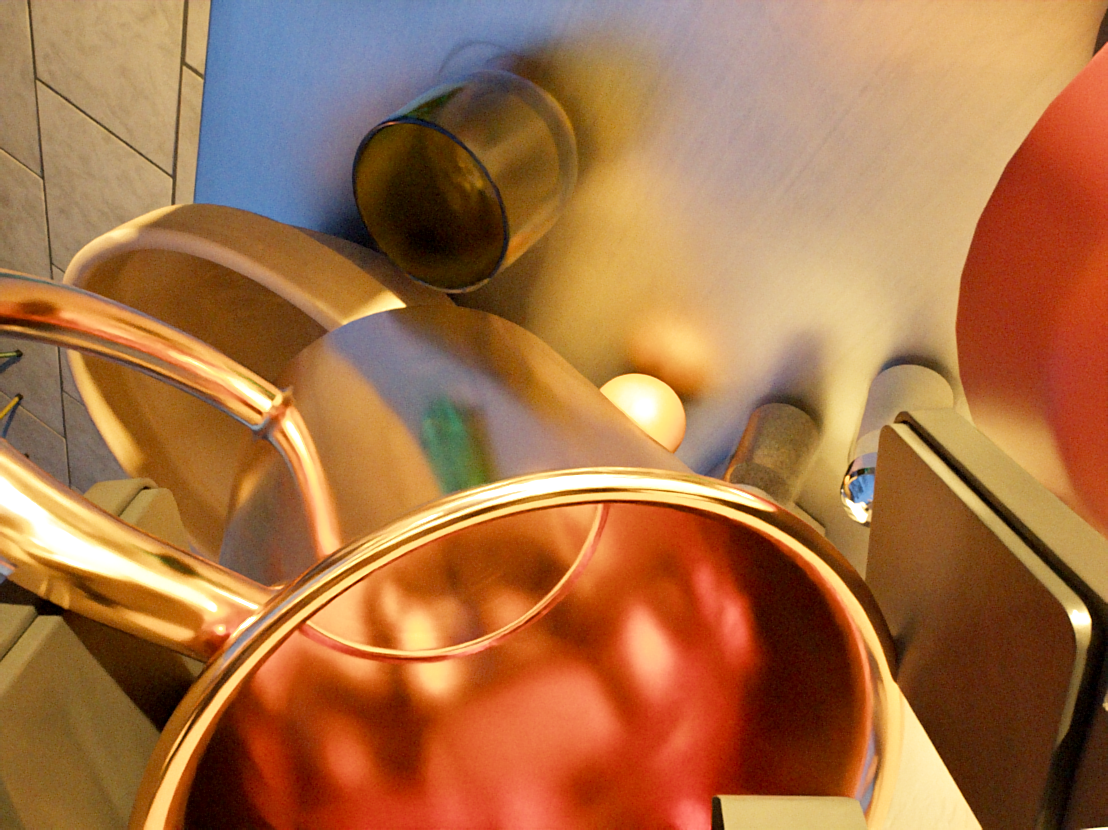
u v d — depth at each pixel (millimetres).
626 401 424
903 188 340
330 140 461
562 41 368
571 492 77
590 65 369
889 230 353
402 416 109
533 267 450
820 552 88
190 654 77
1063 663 65
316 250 367
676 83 356
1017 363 157
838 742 109
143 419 526
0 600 73
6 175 2224
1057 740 66
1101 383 145
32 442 3203
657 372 454
